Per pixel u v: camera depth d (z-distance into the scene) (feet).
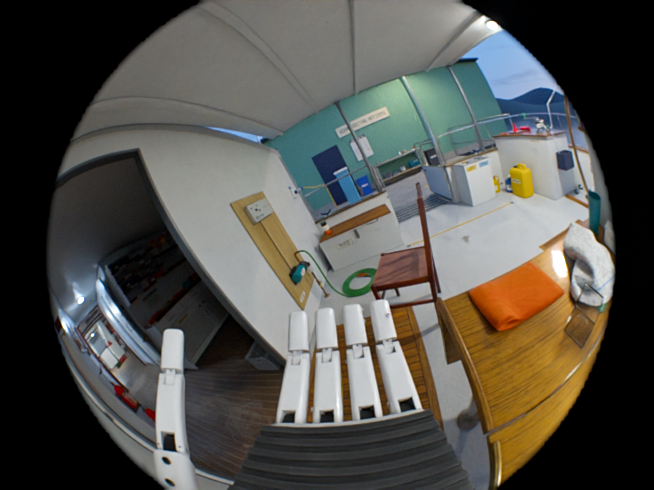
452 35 2.440
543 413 0.289
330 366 0.331
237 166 4.957
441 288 4.527
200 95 2.587
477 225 5.853
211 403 4.285
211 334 7.706
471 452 1.252
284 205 7.068
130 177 2.877
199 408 4.178
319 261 8.277
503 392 0.604
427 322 3.909
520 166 5.361
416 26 2.244
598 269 0.378
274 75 3.370
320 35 2.363
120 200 3.201
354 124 18.572
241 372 5.204
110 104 0.773
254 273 4.239
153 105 1.743
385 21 2.084
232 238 3.946
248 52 2.116
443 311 1.281
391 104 16.964
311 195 23.174
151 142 2.283
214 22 0.904
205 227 3.303
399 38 2.938
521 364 0.649
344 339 4.735
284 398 0.276
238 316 3.388
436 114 16.603
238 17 1.054
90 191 1.739
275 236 5.593
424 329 3.796
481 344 0.943
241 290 3.669
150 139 2.254
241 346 6.559
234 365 5.665
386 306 0.411
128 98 1.100
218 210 3.781
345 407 3.053
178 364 0.260
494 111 14.332
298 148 20.604
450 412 2.057
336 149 20.144
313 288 6.773
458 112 15.830
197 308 7.590
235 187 4.601
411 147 19.014
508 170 6.381
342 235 7.614
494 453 0.316
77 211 1.573
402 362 0.310
